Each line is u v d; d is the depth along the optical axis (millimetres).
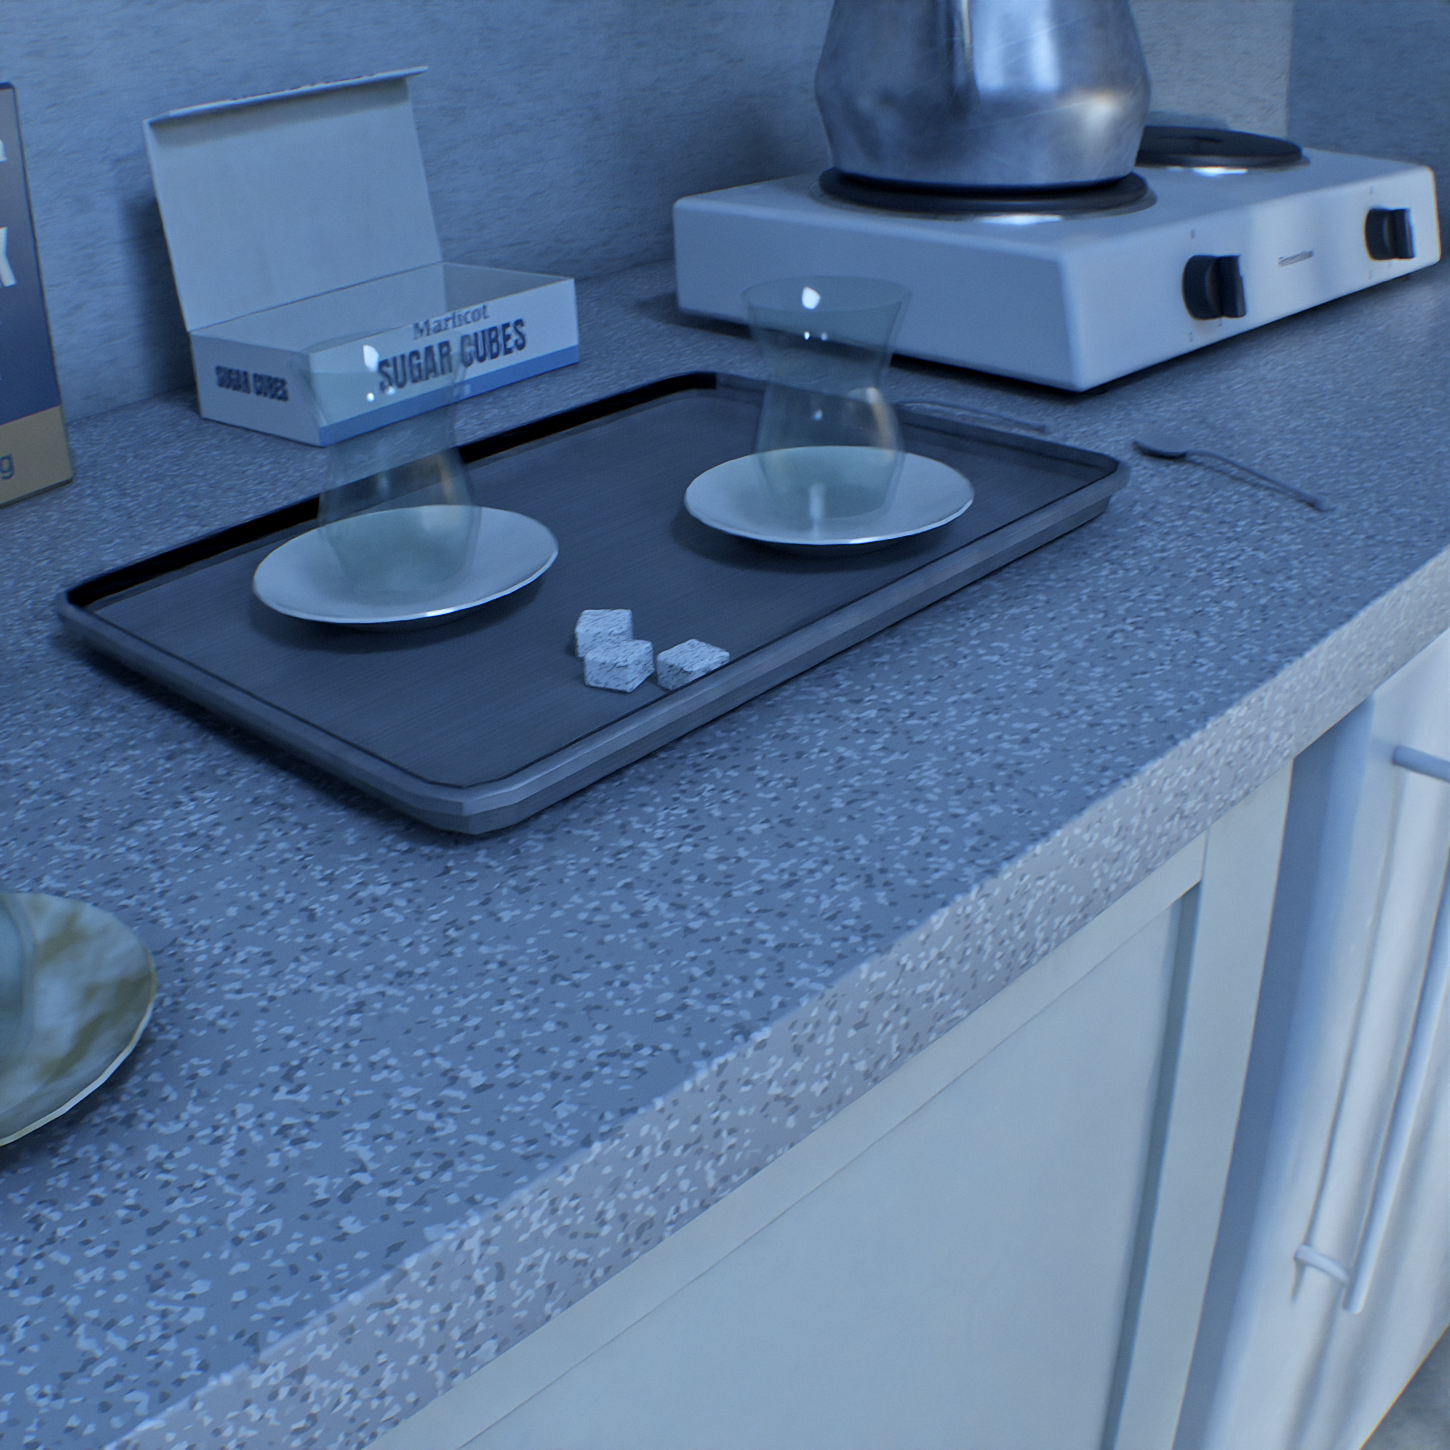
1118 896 471
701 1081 350
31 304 687
